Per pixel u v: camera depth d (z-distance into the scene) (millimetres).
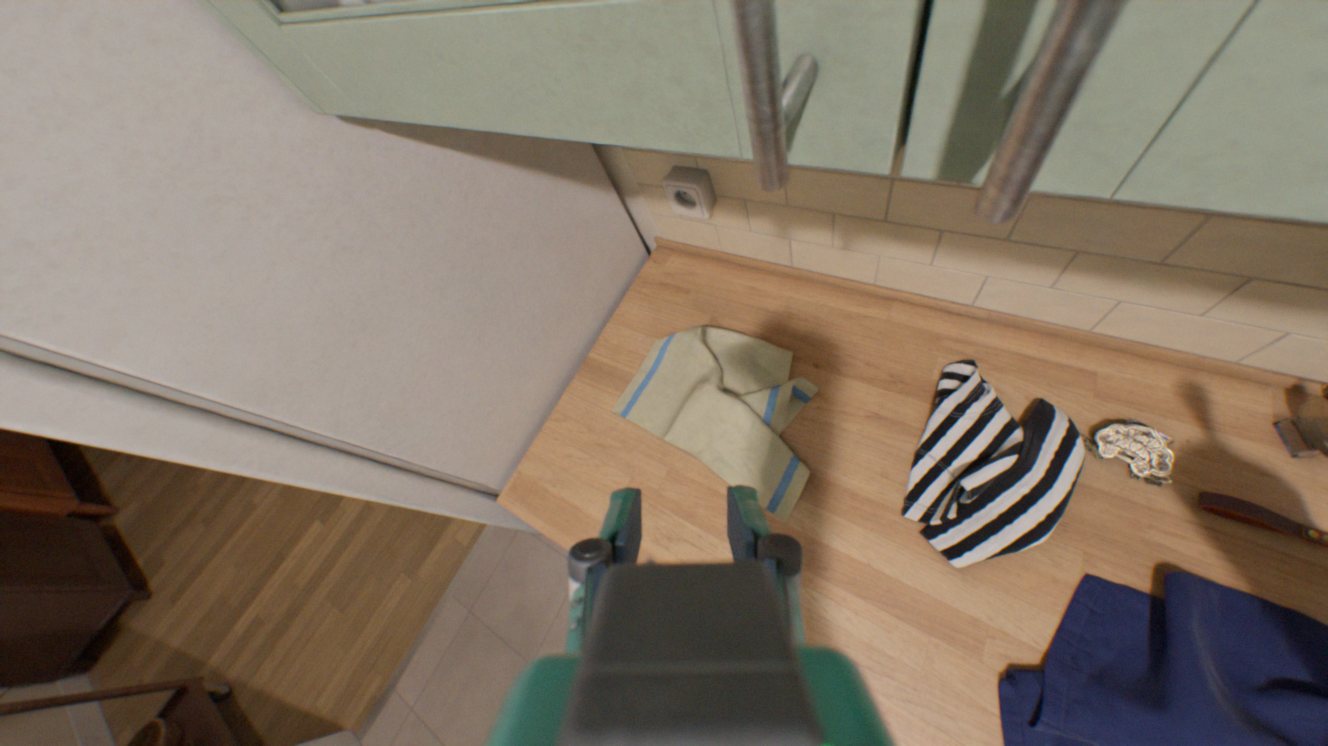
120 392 363
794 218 689
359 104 346
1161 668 438
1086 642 475
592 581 128
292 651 1699
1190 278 482
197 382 398
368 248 487
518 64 226
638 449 731
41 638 1746
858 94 158
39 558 1827
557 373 821
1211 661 437
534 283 709
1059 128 103
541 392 799
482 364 667
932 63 139
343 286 476
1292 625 441
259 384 438
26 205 299
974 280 627
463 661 1511
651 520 667
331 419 505
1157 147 131
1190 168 132
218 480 2274
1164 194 141
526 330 723
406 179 500
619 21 178
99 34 304
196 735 1508
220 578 1963
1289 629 440
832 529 596
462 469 693
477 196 580
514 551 1655
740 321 800
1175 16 107
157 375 376
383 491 587
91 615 1849
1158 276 496
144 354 366
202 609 1908
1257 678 431
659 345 812
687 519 654
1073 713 434
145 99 328
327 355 483
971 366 635
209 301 390
